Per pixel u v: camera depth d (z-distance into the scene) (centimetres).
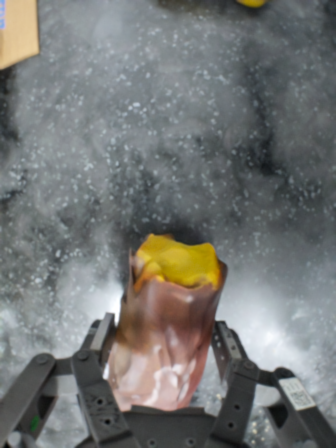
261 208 16.8
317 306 17.3
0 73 16.3
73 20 15.8
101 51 16.1
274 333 17.5
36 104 16.5
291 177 16.5
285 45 15.7
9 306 17.8
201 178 16.7
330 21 15.3
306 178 16.5
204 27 15.7
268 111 16.2
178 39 15.9
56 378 9.0
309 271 17.1
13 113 16.6
